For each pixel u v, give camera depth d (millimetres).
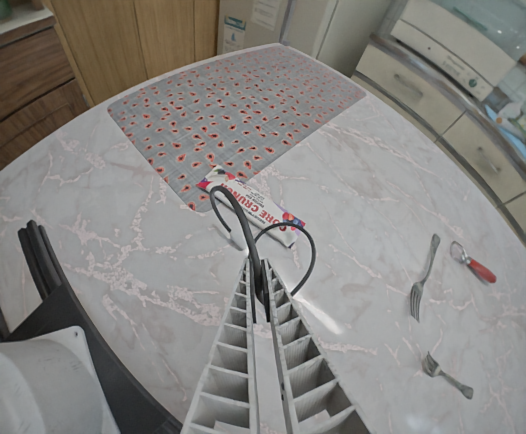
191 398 162
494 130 469
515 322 271
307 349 69
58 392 78
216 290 224
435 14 454
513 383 203
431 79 548
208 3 789
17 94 266
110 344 168
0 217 184
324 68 541
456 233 344
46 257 166
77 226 216
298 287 177
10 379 59
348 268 266
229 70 436
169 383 165
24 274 167
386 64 628
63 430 64
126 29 624
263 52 521
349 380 197
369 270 270
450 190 404
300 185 313
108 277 201
